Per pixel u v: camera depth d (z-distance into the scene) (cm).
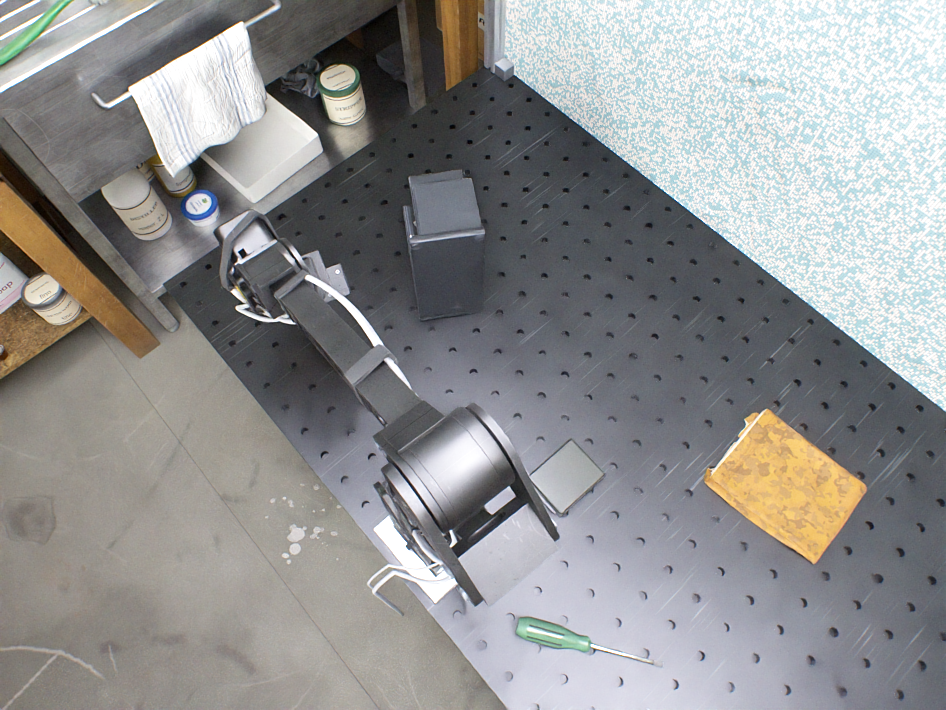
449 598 98.2
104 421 188.3
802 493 102.3
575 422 109.0
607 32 113.5
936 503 102.3
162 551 173.0
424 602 98.0
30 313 181.6
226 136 151.2
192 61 134.7
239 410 188.8
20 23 127.4
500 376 112.7
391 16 254.0
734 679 92.9
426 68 241.8
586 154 132.0
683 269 120.6
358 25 166.2
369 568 170.1
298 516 176.0
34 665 162.3
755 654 94.8
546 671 93.9
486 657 94.8
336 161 199.8
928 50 76.9
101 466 182.9
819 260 109.1
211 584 169.4
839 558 99.3
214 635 164.3
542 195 128.1
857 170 93.6
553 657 94.6
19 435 187.1
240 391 191.2
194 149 149.2
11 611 167.6
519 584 98.8
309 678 159.9
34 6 129.4
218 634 164.4
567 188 128.7
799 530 100.0
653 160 124.8
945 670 92.7
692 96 108.1
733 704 91.6
